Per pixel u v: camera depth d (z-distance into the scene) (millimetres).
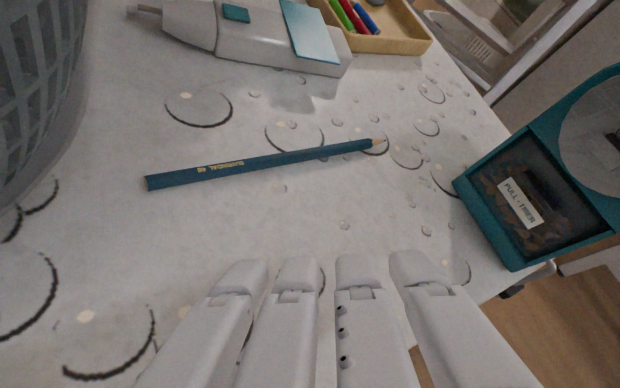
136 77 174
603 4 1130
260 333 76
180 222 144
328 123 213
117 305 120
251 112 192
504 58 1071
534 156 242
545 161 237
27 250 118
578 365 1215
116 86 166
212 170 154
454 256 196
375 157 214
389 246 182
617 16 1086
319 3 263
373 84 256
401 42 277
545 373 1138
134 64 178
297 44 205
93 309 117
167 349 73
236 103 192
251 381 61
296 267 115
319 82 231
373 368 62
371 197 195
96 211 133
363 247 175
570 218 231
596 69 1155
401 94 264
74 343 110
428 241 195
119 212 136
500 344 65
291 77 222
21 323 107
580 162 156
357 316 79
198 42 194
